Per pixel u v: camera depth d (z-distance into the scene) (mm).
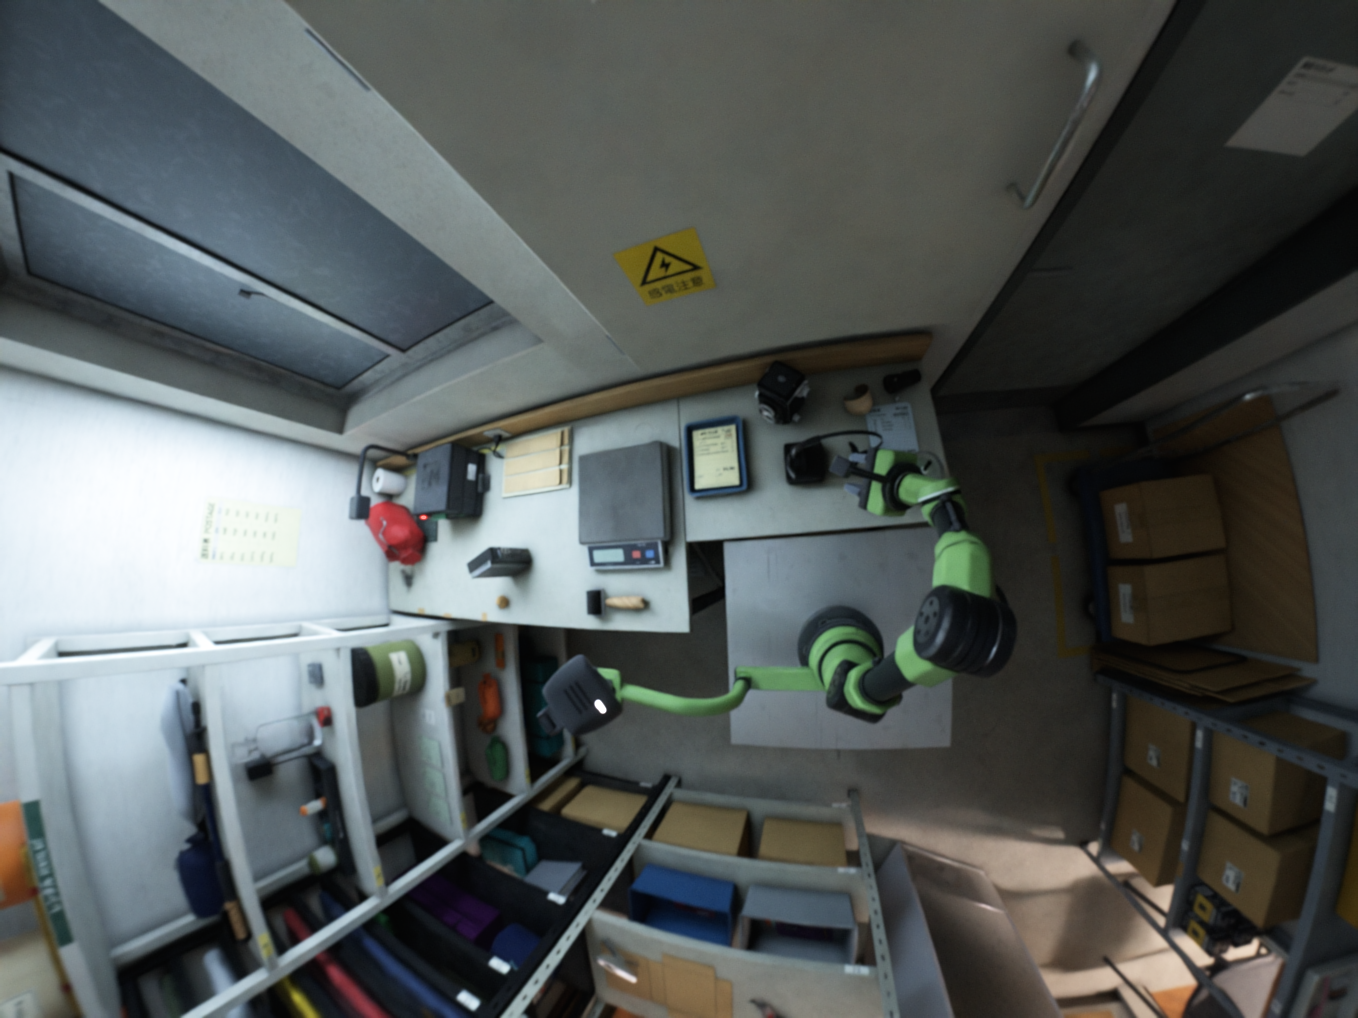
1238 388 579
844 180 233
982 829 1061
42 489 303
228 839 384
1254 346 426
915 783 1208
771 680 598
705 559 1396
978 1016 430
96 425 407
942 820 1132
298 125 191
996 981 521
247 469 781
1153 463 911
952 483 352
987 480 1296
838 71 149
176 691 436
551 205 253
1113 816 783
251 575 772
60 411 331
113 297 326
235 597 719
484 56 131
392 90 135
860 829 1038
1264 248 281
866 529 1312
